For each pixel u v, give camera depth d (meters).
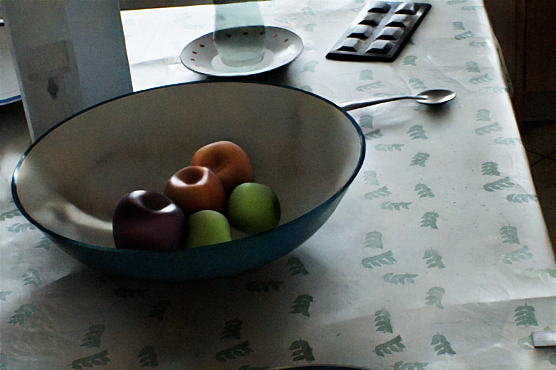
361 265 0.801
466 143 0.933
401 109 0.992
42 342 0.759
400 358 0.713
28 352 0.751
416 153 0.926
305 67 1.081
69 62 0.899
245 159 0.848
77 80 0.907
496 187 0.872
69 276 0.821
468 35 1.109
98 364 0.734
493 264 0.788
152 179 0.889
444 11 1.164
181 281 0.747
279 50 1.103
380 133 0.960
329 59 1.091
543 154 2.410
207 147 0.852
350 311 0.758
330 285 0.784
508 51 2.488
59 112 0.914
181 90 0.911
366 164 0.918
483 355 0.709
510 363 0.700
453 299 0.759
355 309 0.759
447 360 0.708
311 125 0.872
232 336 0.747
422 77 1.041
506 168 0.894
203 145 0.907
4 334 0.770
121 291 0.800
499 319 0.737
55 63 0.908
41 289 0.811
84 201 0.855
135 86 1.079
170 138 0.908
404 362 0.710
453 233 0.825
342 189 0.754
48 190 0.835
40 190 0.826
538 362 0.699
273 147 0.890
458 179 0.887
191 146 0.907
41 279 0.821
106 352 0.744
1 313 0.791
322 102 0.867
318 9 1.197
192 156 0.903
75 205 0.847
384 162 0.918
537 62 2.394
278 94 0.893
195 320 0.765
